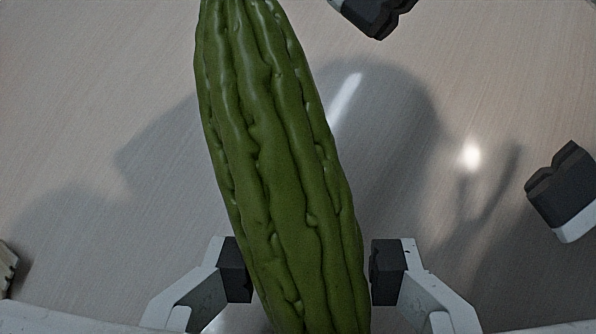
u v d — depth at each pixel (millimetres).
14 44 288
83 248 229
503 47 251
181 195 235
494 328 198
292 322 100
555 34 252
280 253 93
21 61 280
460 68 247
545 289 202
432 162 230
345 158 235
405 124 238
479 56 249
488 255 211
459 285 208
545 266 206
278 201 87
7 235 235
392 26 89
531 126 232
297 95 86
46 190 243
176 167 240
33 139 256
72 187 242
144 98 257
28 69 277
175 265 223
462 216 219
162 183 238
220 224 228
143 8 282
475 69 247
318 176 89
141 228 231
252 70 83
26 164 250
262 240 91
